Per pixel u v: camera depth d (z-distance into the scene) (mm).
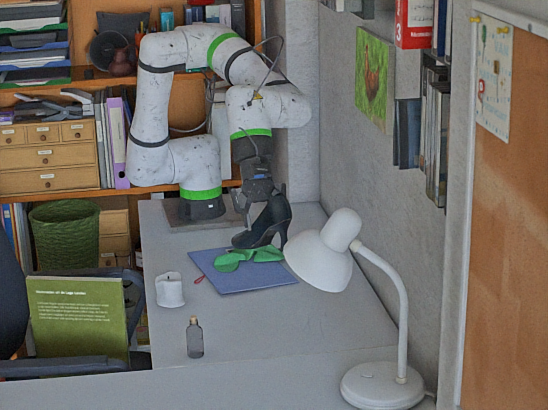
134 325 2693
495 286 1195
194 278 2606
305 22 2984
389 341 2240
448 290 1418
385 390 1968
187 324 2343
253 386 2056
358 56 2430
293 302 2453
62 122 3103
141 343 3442
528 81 1044
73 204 3179
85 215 3238
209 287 2549
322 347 2220
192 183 2954
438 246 1962
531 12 1043
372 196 2481
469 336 1305
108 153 3283
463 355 1336
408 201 2156
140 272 3356
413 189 2110
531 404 1099
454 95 1325
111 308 2342
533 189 1056
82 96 3149
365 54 2359
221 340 2261
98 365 2140
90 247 3054
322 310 2405
